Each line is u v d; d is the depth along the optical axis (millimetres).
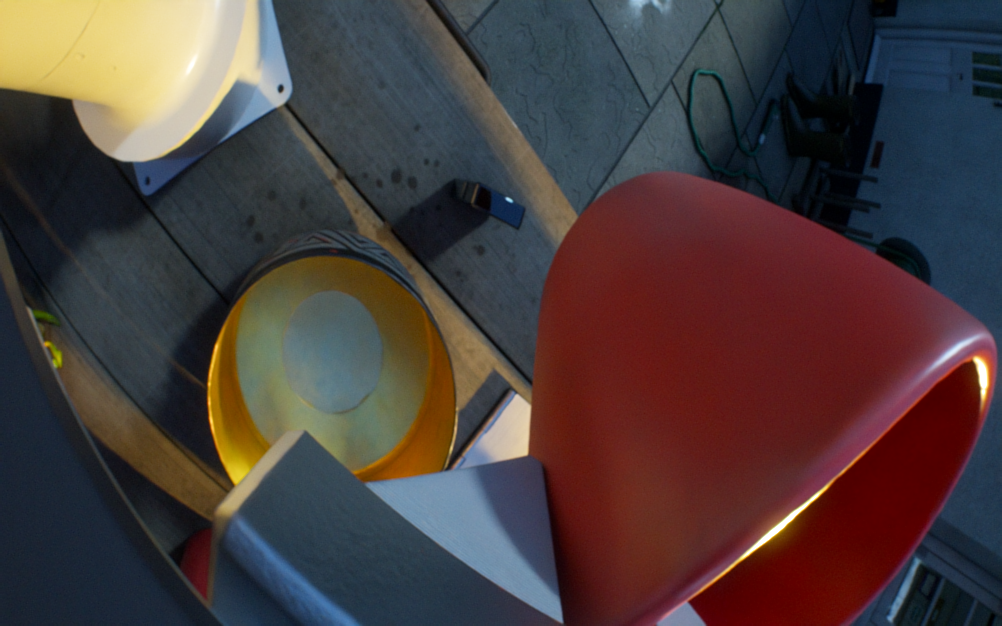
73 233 173
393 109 269
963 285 1109
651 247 73
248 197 237
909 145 1651
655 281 64
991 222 1037
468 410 336
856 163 1942
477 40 1112
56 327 172
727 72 1551
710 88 1520
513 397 343
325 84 246
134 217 199
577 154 1313
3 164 126
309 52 237
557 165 1291
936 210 1368
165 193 208
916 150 1595
